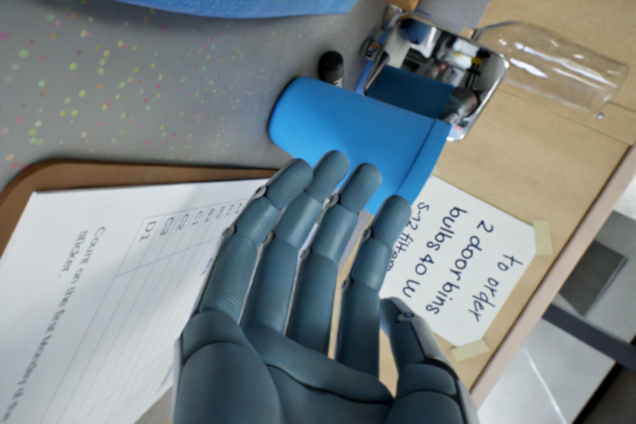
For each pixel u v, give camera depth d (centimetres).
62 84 9.7
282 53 21.1
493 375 54.9
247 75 18.6
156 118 13.8
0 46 7.9
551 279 52.6
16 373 13.0
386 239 17.2
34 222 10.4
